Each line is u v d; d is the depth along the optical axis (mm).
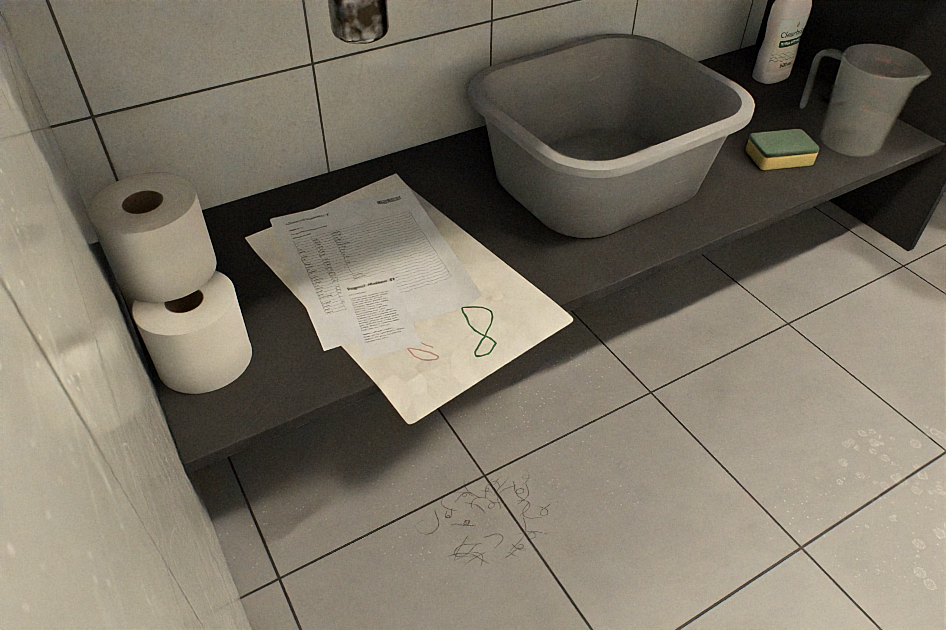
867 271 1363
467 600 916
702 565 951
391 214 1112
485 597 919
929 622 901
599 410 1128
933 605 916
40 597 125
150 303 832
